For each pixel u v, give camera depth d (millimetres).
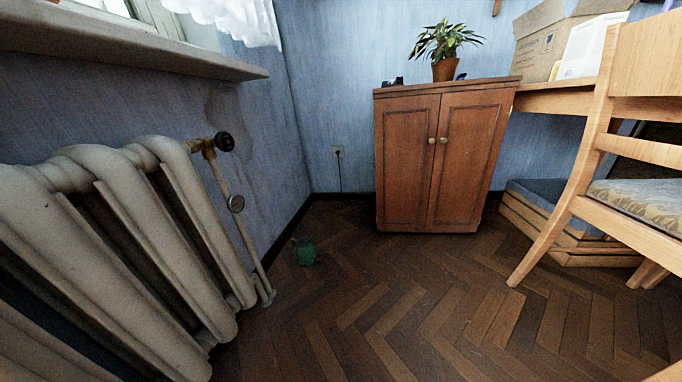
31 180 194
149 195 301
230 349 581
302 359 544
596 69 470
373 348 555
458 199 855
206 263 503
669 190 408
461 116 697
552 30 623
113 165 258
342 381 491
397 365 512
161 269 329
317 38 1023
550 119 1028
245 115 761
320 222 1215
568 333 536
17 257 228
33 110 273
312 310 680
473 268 785
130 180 275
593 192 473
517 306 625
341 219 1227
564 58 539
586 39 468
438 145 758
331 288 759
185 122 518
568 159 1107
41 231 196
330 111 1195
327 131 1258
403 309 655
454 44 811
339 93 1138
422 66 1010
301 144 1323
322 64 1079
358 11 942
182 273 354
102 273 243
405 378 485
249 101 786
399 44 980
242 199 576
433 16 906
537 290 668
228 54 672
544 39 658
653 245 344
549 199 1055
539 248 595
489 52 937
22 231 187
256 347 582
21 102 262
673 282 631
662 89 292
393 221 967
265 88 900
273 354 561
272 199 951
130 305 271
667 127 1908
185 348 350
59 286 215
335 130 1247
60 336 294
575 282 679
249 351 573
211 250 432
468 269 783
